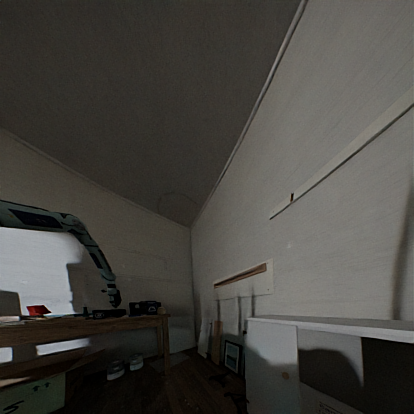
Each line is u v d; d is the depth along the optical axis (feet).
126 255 5.367
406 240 1.673
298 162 2.550
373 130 1.882
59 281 4.312
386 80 1.914
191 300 7.409
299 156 2.542
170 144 3.804
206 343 5.638
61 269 4.339
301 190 2.437
